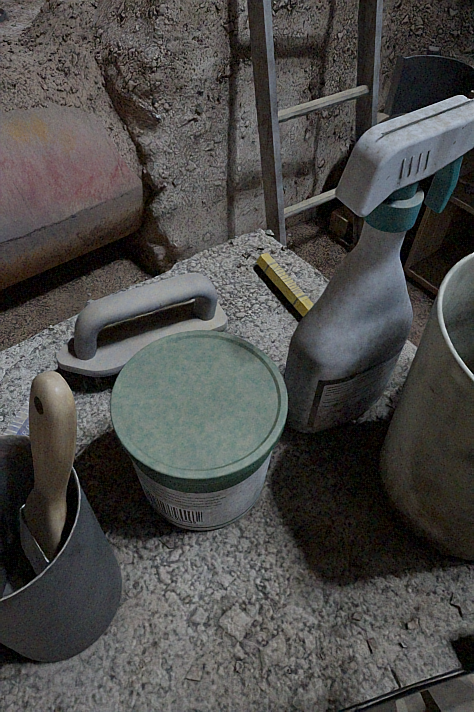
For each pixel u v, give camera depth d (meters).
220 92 1.556
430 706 0.167
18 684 0.338
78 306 1.849
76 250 1.716
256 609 0.370
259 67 1.445
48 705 0.332
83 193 1.559
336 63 1.826
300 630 0.363
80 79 1.498
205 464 0.318
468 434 0.286
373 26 1.573
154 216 1.724
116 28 1.428
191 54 1.417
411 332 1.820
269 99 1.467
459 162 0.309
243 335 0.533
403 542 0.404
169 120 1.519
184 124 1.546
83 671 0.344
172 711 0.332
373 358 0.392
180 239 1.799
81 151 1.515
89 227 1.650
